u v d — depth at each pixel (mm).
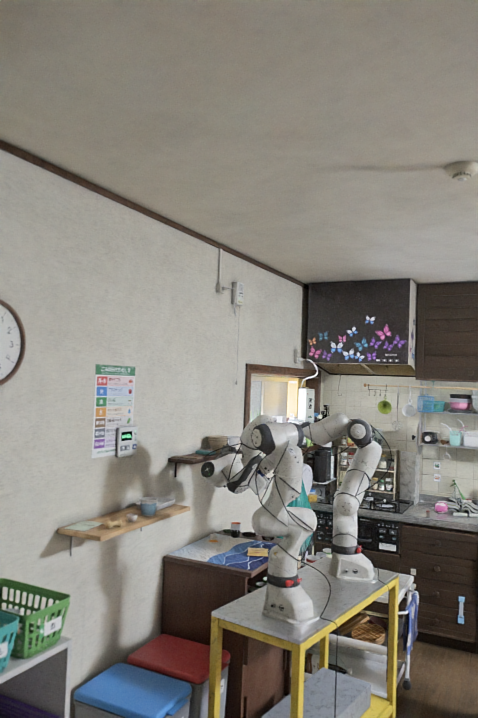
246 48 1303
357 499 2633
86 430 2261
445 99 1501
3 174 1891
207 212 2592
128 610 2514
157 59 1362
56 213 2103
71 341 2181
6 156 1901
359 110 1578
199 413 3026
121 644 2475
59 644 1712
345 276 4003
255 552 2799
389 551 3961
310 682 2676
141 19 1212
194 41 1284
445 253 3213
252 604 2313
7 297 1913
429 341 4118
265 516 2224
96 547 2323
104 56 1357
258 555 2766
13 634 1557
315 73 1398
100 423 2332
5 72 1446
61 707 1737
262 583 2980
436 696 3213
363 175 2065
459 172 1926
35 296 2020
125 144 1867
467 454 4310
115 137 1815
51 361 2092
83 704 2076
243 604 2310
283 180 2146
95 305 2297
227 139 1799
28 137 1839
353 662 3351
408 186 2161
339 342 4166
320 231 2845
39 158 2011
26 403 1991
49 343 2082
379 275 3922
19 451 1967
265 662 2774
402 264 3543
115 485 2424
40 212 2035
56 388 2115
